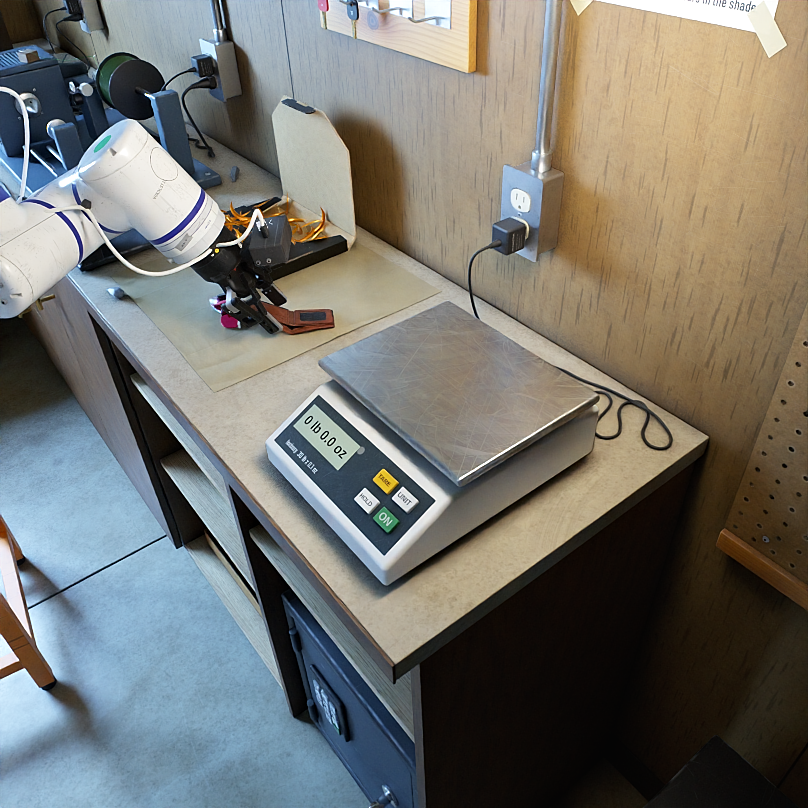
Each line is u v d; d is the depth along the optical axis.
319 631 1.219
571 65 0.842
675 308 0.870
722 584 1.003
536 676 0.979
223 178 1.579
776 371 0.795
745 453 0.877
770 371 0.801
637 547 0.969
